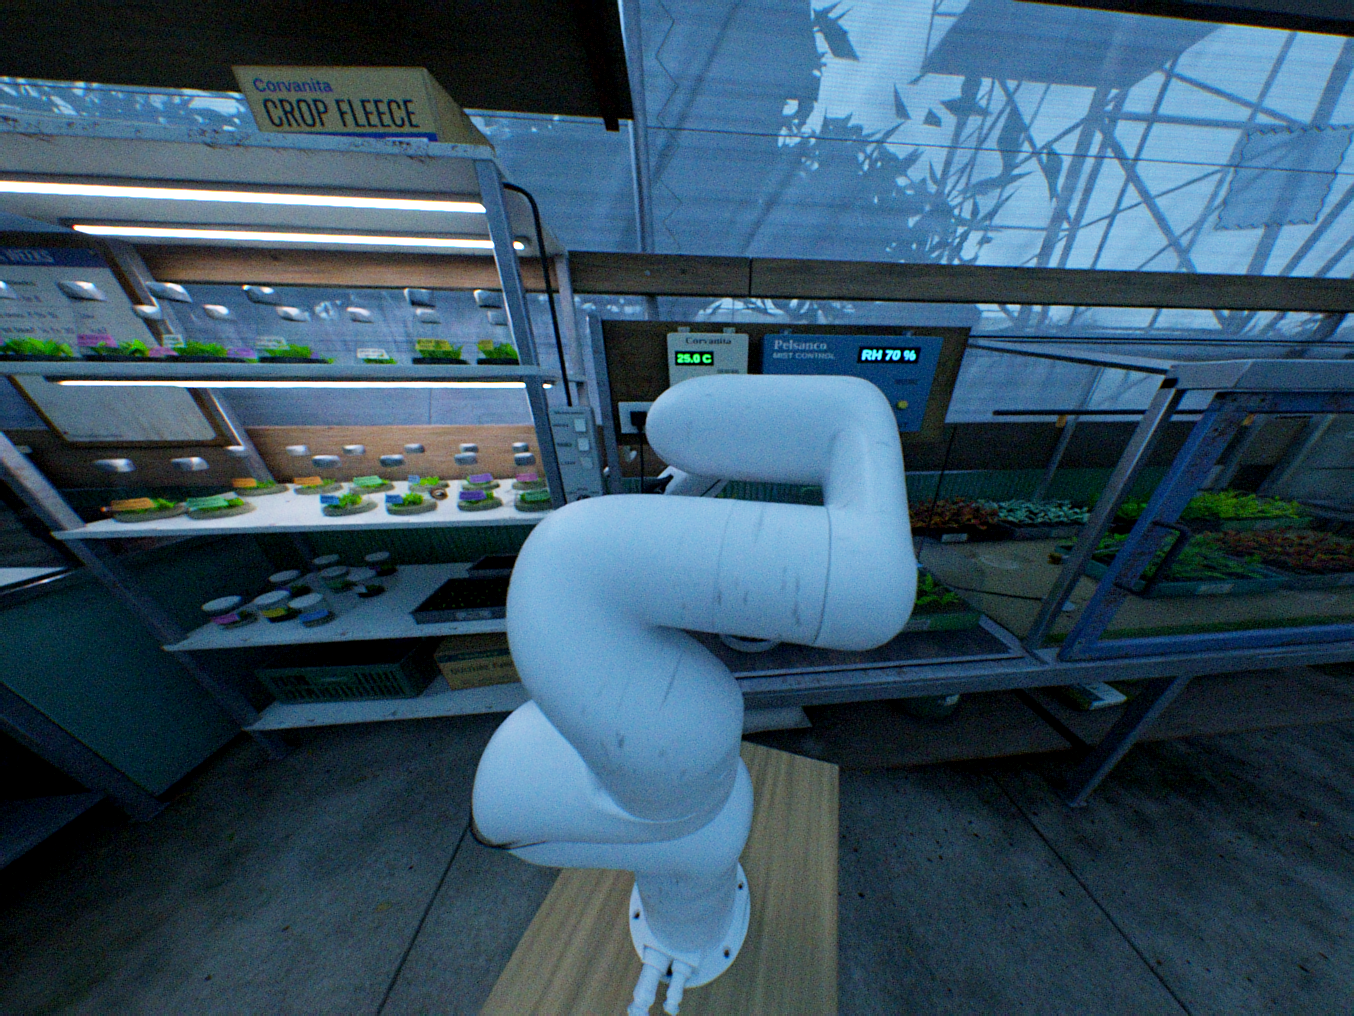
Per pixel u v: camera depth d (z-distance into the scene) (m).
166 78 0.723
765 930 0.378
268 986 0.712
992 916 0.808
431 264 0.985
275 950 0.758
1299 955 0.752
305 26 0.621
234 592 1.205
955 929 0.788
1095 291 1.179
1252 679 1.245
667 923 0.308
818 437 0.190
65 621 0.874
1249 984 0.715
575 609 0.145
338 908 0.820
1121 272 1.160
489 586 1.147
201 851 0.923
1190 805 1.026
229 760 1.152
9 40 0.646
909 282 1.116
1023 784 1.082
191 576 1.102
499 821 0.200
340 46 0.657
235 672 1.197
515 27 0.623
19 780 1.092
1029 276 1.140
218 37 0.640
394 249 0.932
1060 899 0.835
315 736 1.233
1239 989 0.709
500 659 1.192
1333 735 1.237
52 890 0.850
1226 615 0.812
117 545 1.006
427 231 0.829
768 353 0.728
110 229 0.785
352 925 0.794
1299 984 0.715
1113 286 1.177
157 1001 0.695
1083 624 0.620
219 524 0.819
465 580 1.184
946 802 1.034
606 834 0.198
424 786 1.076
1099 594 0.594
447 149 0.566
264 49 0.662
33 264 0.902
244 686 1.220
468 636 1.217
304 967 0.736
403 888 0.854
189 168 0.598
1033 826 0.980
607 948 0.365
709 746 0.159
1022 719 1.091
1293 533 1.292
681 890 0.275
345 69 0.581
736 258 1.045
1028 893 0.845
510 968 0.353
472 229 0.819
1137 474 0.532
